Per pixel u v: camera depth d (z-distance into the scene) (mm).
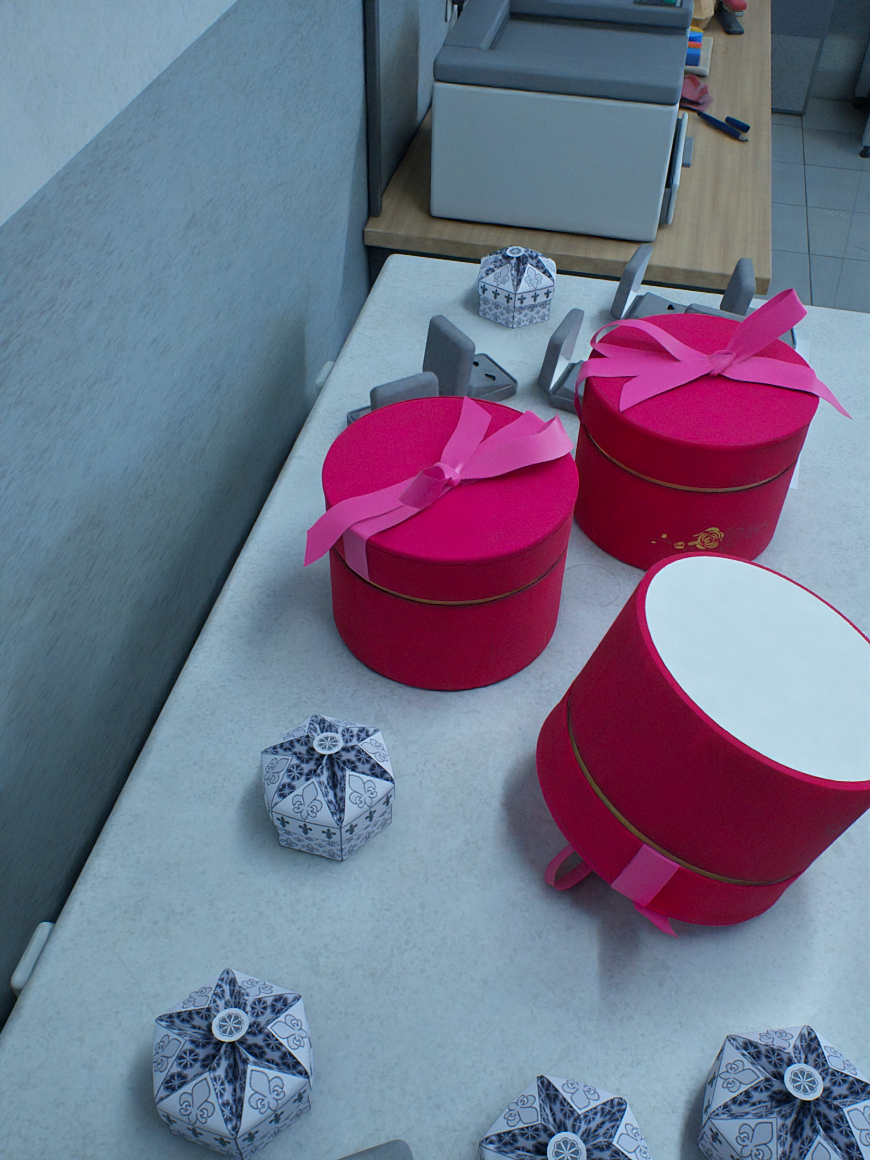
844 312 1314
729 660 670
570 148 1548
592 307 1312
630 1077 677
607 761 683
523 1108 607
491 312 1281
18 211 746
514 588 823
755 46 2218
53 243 797
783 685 671
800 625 726
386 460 859
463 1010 705
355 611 871
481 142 1570
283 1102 616
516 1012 705
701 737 626
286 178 1279
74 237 825
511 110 1530
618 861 696
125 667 1052
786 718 648
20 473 805
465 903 758
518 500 828
